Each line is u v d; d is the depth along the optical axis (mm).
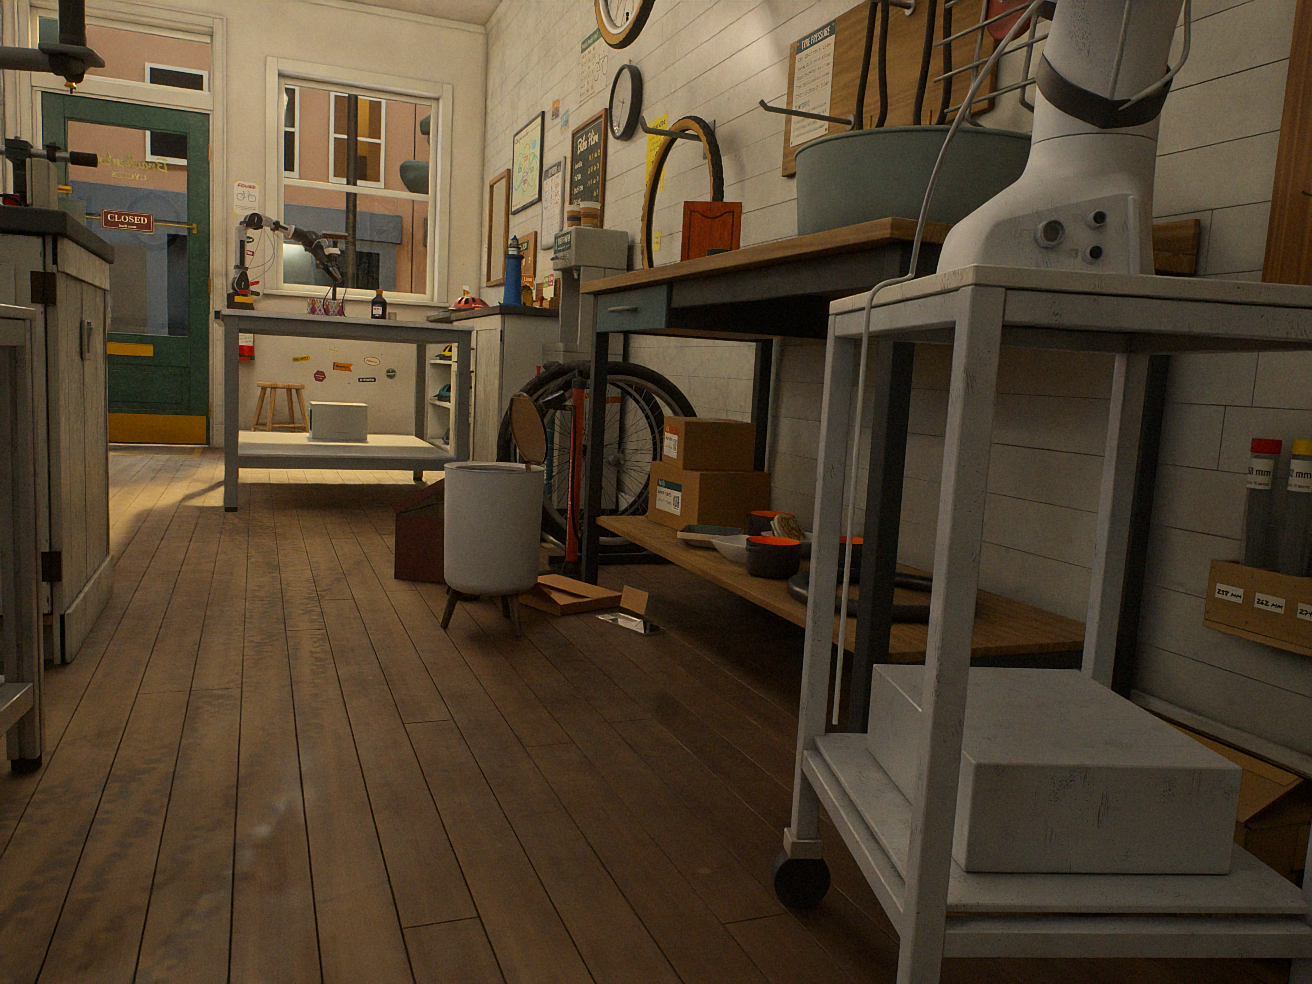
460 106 6839
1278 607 1450
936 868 793
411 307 6898
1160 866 878
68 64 1195
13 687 1428
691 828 1408
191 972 1021
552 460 3818
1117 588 1189
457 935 1113
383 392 6905
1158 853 876
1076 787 862
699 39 3561
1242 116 1597
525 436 2451
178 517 3764
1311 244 1472
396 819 1386
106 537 2515
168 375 6402
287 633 2280
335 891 1191
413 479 5341
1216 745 1282
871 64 2529
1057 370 1963
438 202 6896
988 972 1097
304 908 1151
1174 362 1713
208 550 3175
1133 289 746
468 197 6940
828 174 1625
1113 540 1181
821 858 1210
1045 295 742
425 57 6713
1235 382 1606
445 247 6913
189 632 2245
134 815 1356
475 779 1534
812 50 2796
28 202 1860
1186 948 822
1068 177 891
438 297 6940
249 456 3954
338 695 1881
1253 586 1487
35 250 1859
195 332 6420
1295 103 1496
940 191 1533
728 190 3335
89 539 2256
